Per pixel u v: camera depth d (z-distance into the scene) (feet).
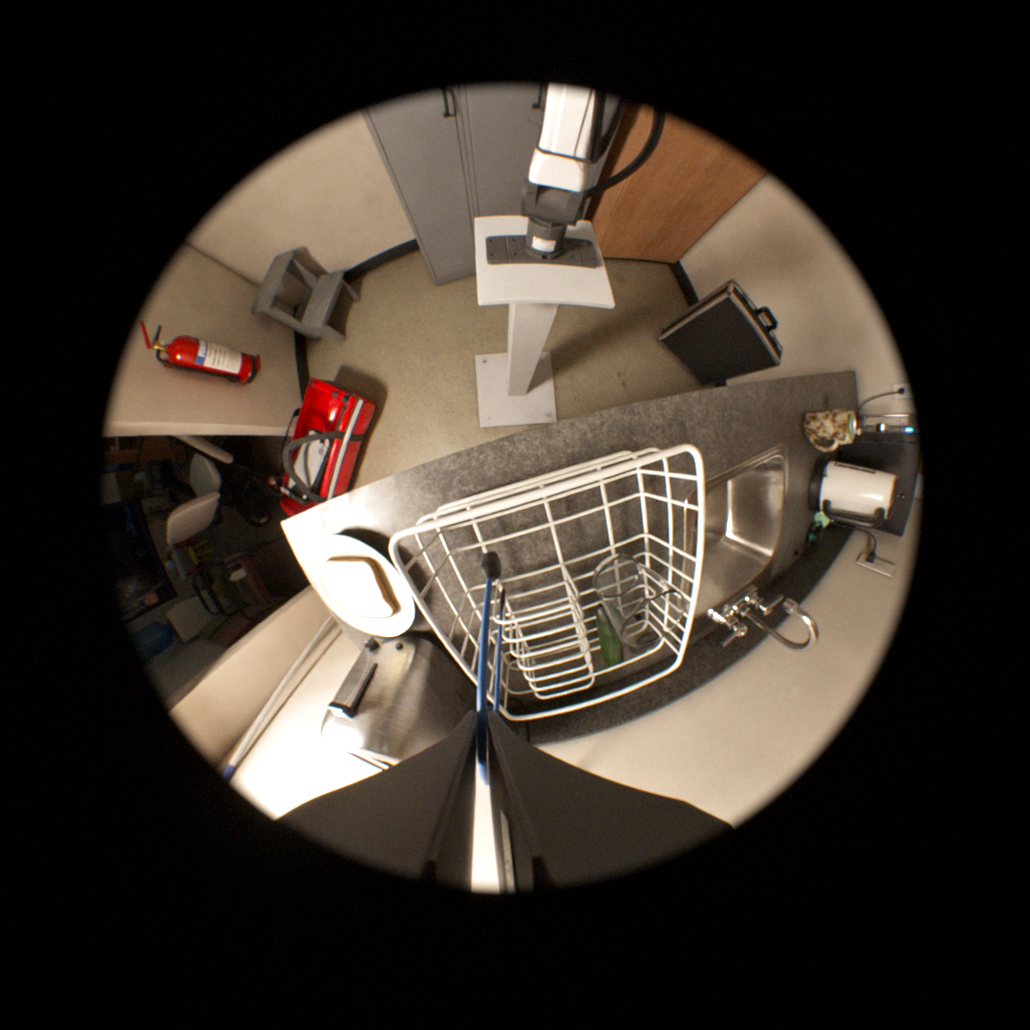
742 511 1.225
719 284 2.091
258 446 3.417
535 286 0.792
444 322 3.180
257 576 2.667
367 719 0.416
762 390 0.709
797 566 0.960
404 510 0.789
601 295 0.802
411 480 0.767
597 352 3.364
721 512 1.378
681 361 3.299
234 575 2.206
